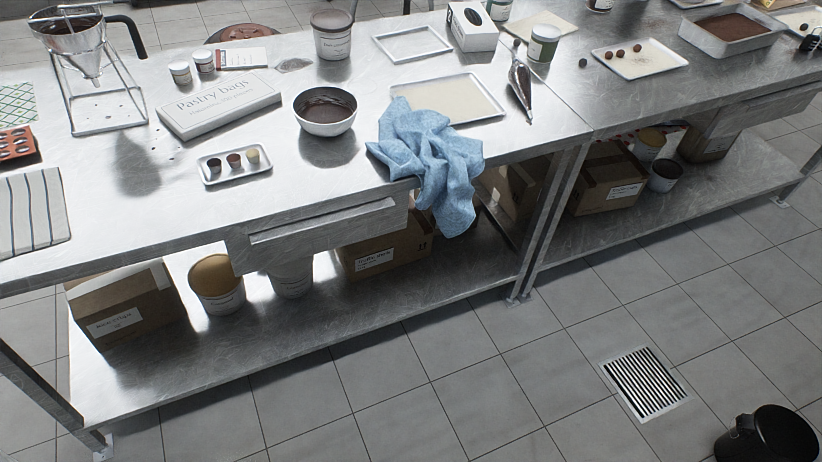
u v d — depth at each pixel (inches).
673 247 94.81
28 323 76.97
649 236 96.28
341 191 48.87
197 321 69.86
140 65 60.55
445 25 71.68
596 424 71.93
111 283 63.79
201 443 67.10
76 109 54.20
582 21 74.82
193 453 66.25
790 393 77.02
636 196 87.79
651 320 83.92
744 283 90.23
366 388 73.26
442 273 77.72
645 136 96.42
